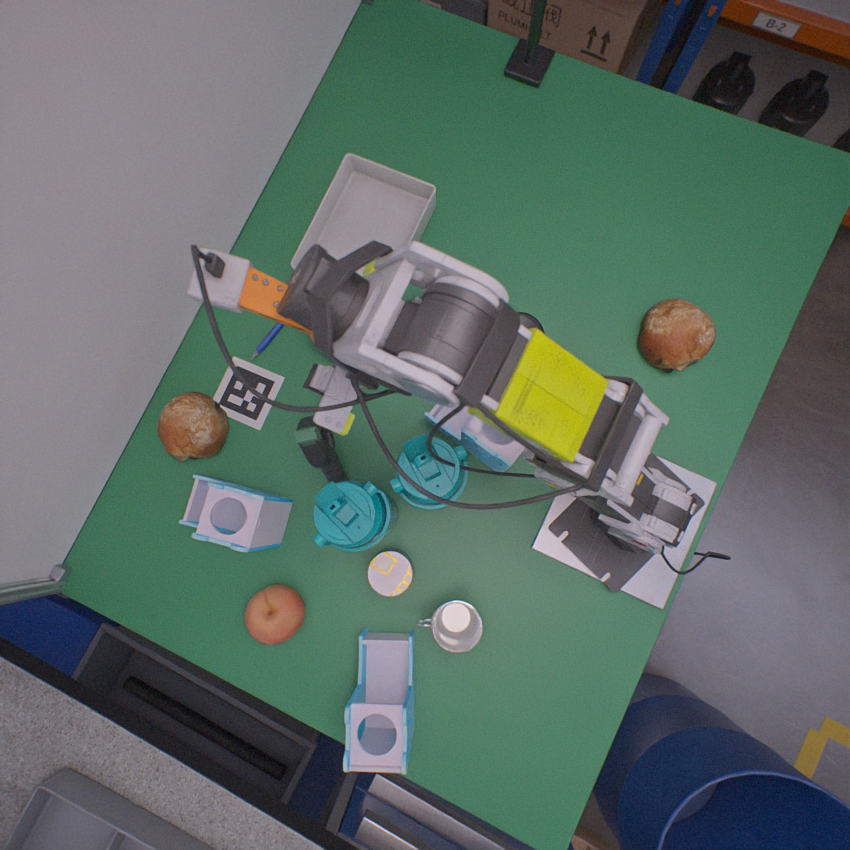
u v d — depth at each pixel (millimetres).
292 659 758
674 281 788
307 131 854
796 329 1644
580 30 1459
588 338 786
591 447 389
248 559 779
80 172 547
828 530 1569
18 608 1368
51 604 1363
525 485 766
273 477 791
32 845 731
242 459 797
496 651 742
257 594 715
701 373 769
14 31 447
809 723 1512
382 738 694
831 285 1653
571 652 735
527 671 736
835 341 1632
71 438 698
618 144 818
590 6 1391
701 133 812
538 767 721
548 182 818
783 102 1496
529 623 743
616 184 811
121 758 740
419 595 757
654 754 1132
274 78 757
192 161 681
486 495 768
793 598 1553
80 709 752
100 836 726
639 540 596
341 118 853
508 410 351
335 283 337
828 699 1517
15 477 642
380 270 375
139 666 1481
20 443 627
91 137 542
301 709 749
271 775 1392
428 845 831
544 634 740
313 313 351
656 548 598
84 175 553
